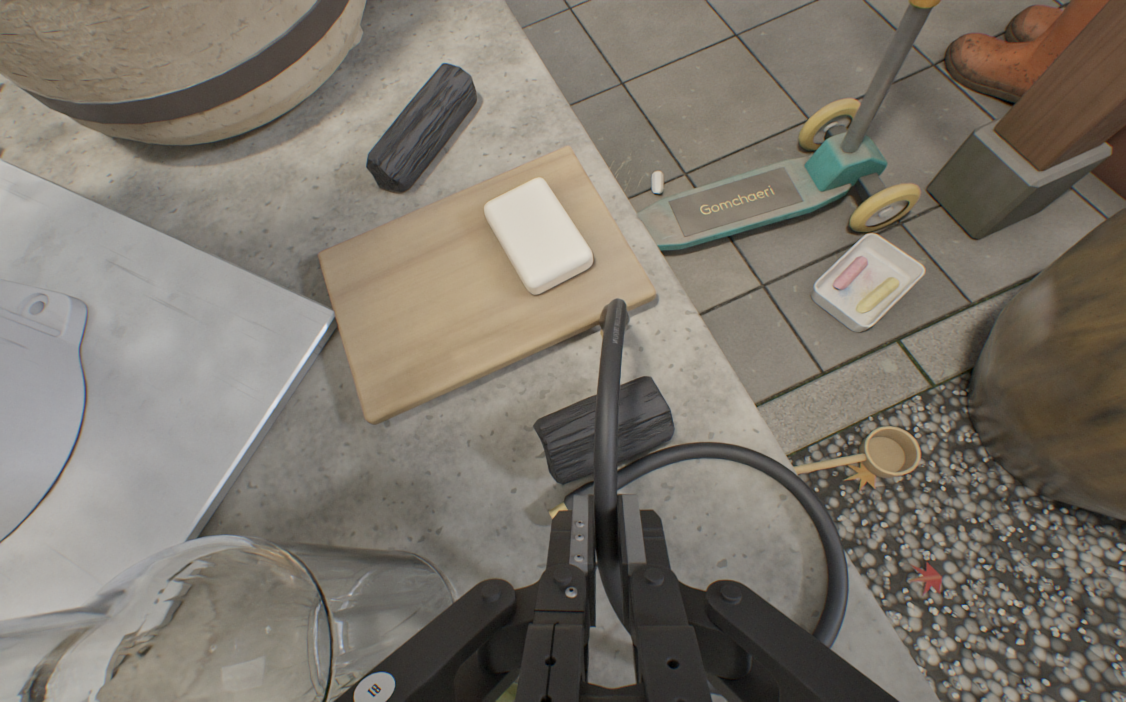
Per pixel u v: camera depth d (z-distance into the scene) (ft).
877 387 3.048
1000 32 3.899
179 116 1.048
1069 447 2.161
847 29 4.083
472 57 1.242
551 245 0.895
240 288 1.025
